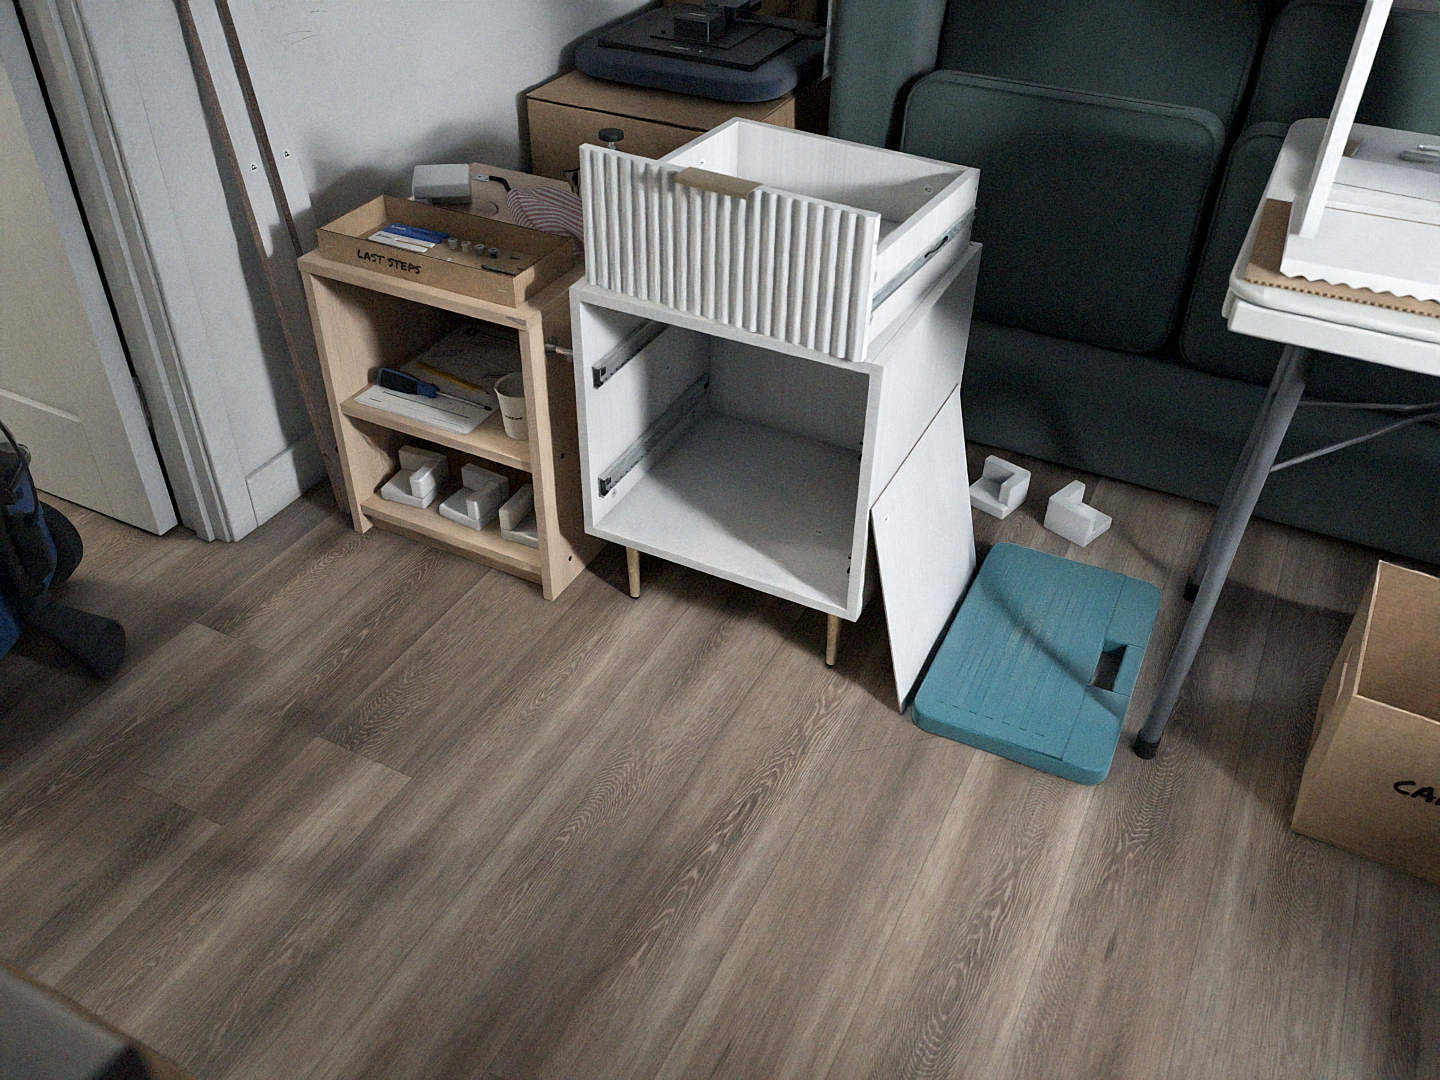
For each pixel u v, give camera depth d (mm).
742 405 2083
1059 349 2259
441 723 1754
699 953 1465
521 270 1770
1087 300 2210
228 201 1866
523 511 1999
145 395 1947
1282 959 1471
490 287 1683
